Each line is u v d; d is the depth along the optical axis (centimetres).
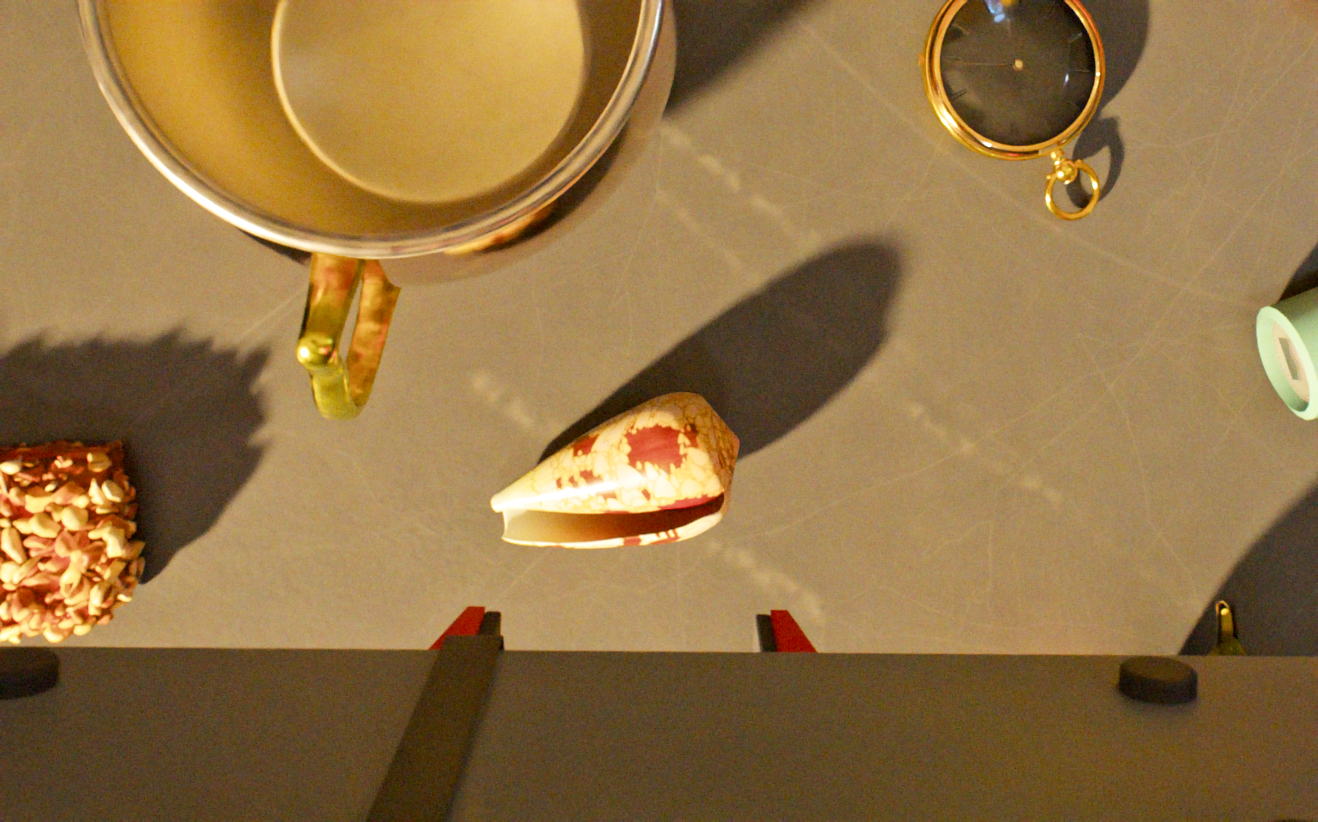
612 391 33.3
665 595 33.3
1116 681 12.7
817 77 34.4
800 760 10.8
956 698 12.1
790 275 34.1
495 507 31.9
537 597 32.8
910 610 34.2
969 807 10.2
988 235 34.9
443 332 32.7
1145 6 35.9
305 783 10.1
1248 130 36.2
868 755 11.0
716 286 33.8
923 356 34.5
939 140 34.9
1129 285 35.5
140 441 31.6
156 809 9.6
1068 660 13.1
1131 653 35.0
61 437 31.3
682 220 33.8
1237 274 35.9
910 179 34.7
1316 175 36.4
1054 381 35.0
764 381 33.9
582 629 32.9
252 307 32.1
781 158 34.2
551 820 9.7
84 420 31.4
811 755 10.9
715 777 10.5
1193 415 35.6
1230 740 11.6
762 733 11.3
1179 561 35.3
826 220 34.3
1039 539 34.8
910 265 34.6
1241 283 36.0
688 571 33.4
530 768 10.5
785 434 33.9
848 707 11.8
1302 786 10.8
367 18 32.6
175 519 31.6
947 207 34.8
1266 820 10.3
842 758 10.9
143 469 31.6
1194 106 36.0
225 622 31.7
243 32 31.4
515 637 32.7
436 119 32.7
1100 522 35.1
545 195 24.1
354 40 32.5
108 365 31.6
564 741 10.9
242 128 30.8
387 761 10.5
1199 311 35.7
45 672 11.3
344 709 11.3
